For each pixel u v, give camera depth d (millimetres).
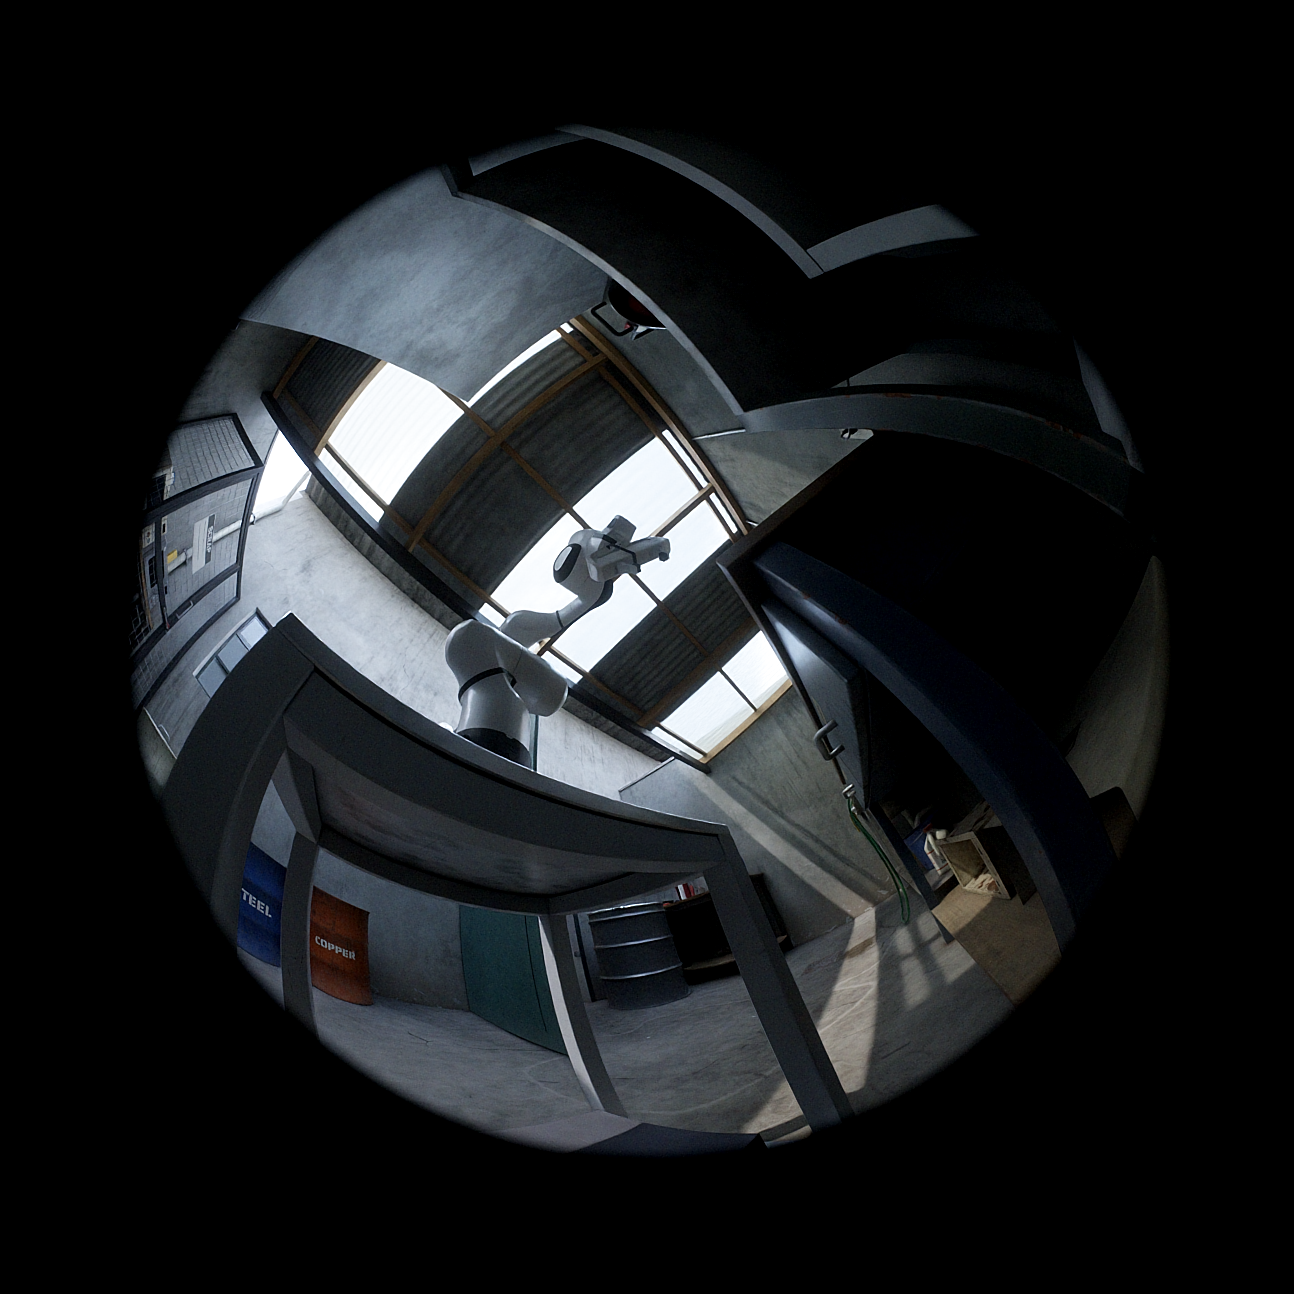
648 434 1583
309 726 61
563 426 1404
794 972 750
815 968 667
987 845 202
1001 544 176
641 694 2510
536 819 142
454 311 280
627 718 2364
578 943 1472
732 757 3020
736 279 153
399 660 2100
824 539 283
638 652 2316
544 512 1622
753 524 1737
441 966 606
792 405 196
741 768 2867
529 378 1186
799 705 2872
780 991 109
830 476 260
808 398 175
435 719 2120
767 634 347
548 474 1519
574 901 321
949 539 167
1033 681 289
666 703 2463
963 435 71
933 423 87
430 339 320
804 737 2620
